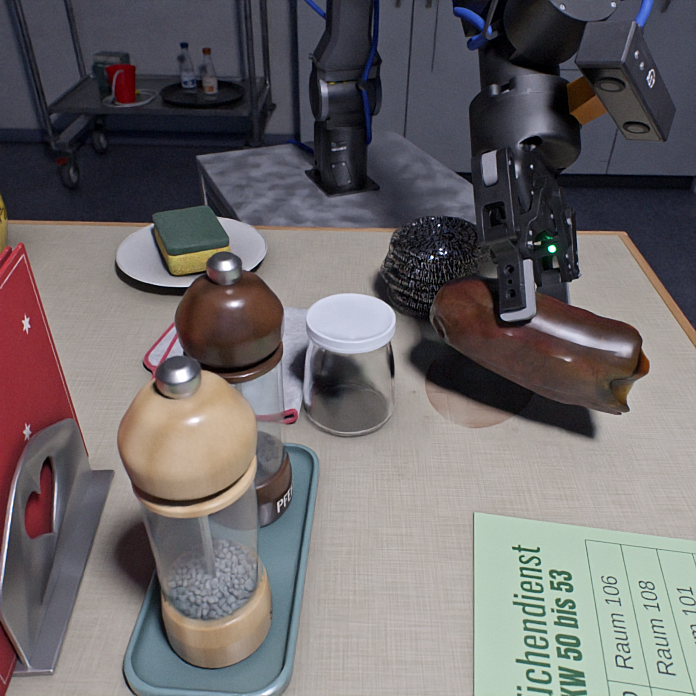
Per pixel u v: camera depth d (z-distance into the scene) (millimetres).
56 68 2863
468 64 2395
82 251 705
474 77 2421
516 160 438
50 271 670
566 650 356
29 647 344
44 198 2564
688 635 364
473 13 478
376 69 844
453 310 456
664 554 406
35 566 353
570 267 491
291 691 338
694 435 493
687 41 2341
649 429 497
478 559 401
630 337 420
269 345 338
